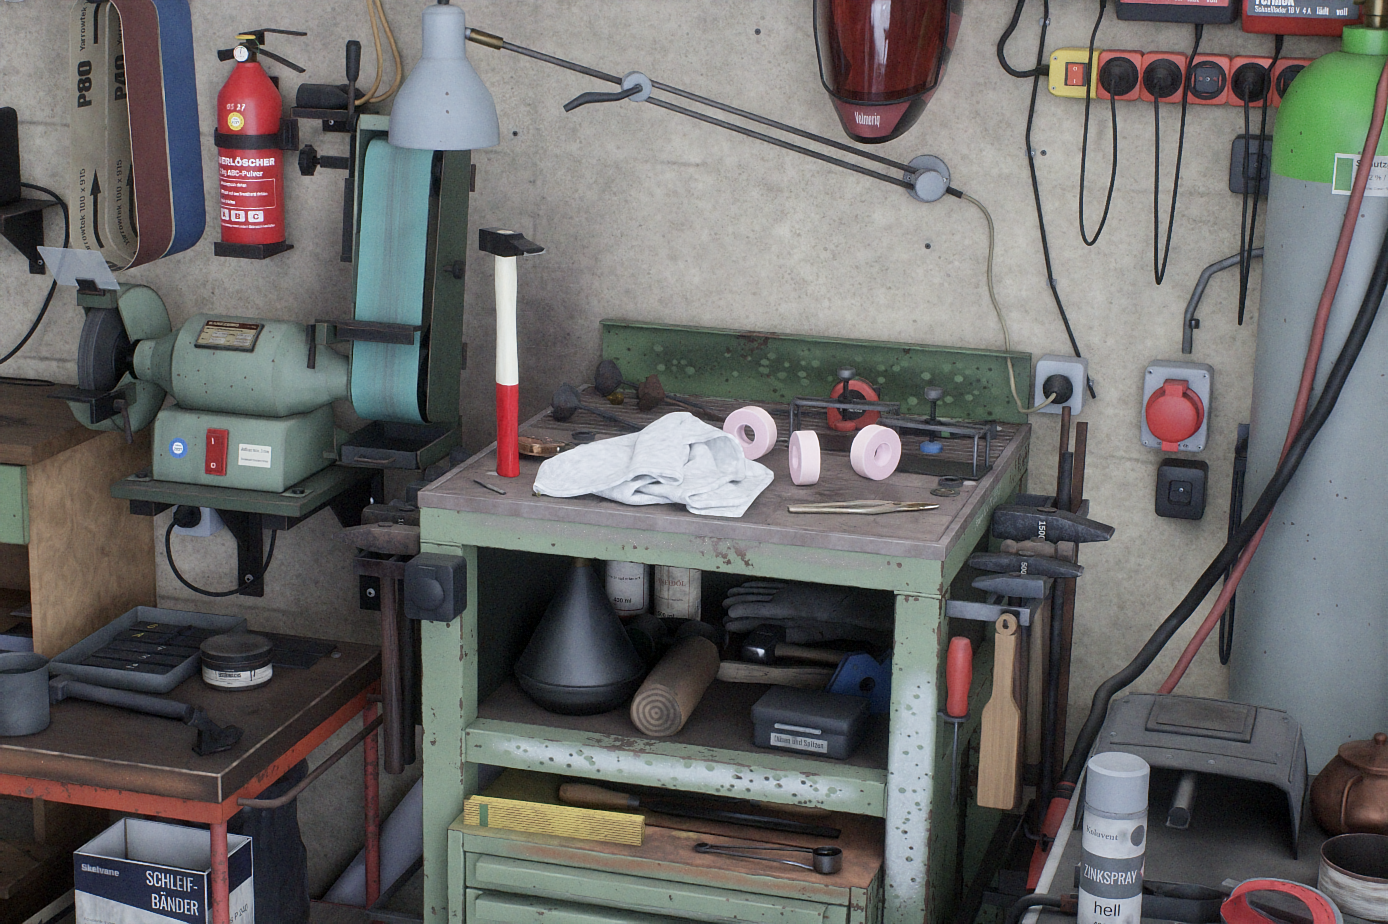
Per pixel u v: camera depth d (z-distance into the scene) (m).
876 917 3.067
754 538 2.997
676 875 3.066
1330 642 3.209
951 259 3.520
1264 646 3.257
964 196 3.482
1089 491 3.544
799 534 2.979
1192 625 3.549
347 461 3.543
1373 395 3.124
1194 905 2.659
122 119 3.761
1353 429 3.135
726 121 3.566
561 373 3.735
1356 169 3.056
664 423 3.171
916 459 3.296
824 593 3.545
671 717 3.156
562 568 3.542
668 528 3.026
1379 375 3.118
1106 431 3.516
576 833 3.119
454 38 3.285
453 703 3.172
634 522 3.037
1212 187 3.392
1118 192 3.430
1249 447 3.264
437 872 3.239
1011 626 2.925
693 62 3.559
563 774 3.159
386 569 3.180
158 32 3.790
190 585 3.864
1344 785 2.820
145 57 3.624
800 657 3.422
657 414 3.534
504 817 3.139
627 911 3.105
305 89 3.640
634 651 3.265
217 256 3.854
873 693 3.249
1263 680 3.267
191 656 3.572
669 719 3.157
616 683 3.209
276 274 3.832
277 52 3.742
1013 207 3.477
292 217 3.801
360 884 3.890
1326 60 3.112
